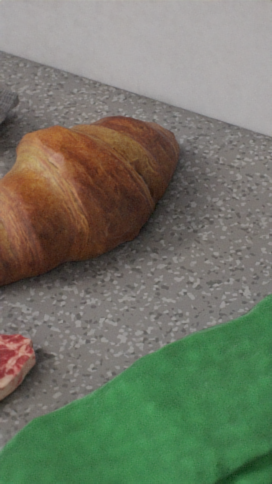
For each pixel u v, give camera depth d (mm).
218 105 659
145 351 517
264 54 620
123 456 457
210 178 617
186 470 444
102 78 693
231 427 452
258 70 628
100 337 524
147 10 643
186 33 639
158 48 656
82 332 526
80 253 556
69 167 549
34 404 493
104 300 543
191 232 582
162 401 467
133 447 458
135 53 667
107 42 673
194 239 578
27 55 715
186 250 571
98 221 550
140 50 664
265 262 564
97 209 548
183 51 648
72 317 534
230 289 549
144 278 555
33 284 551
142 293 547
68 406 482
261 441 444
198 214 593
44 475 454
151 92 679
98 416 475
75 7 669
